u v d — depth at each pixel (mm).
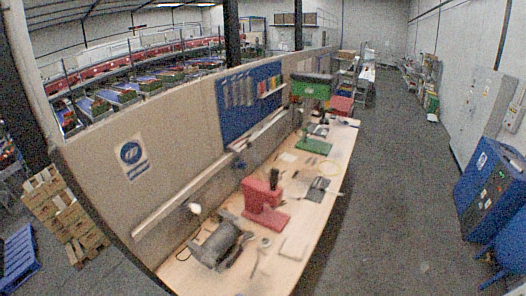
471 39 2636
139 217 787
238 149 1226
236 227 1020
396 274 1469
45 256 1386
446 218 1889
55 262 1373
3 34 732
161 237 930
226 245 917
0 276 783
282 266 968
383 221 2082
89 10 8156
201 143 1071
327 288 1499
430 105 4726
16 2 713
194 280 882
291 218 1259
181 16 18220
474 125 2273
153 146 798
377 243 1839
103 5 8736
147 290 1424
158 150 828
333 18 14219
